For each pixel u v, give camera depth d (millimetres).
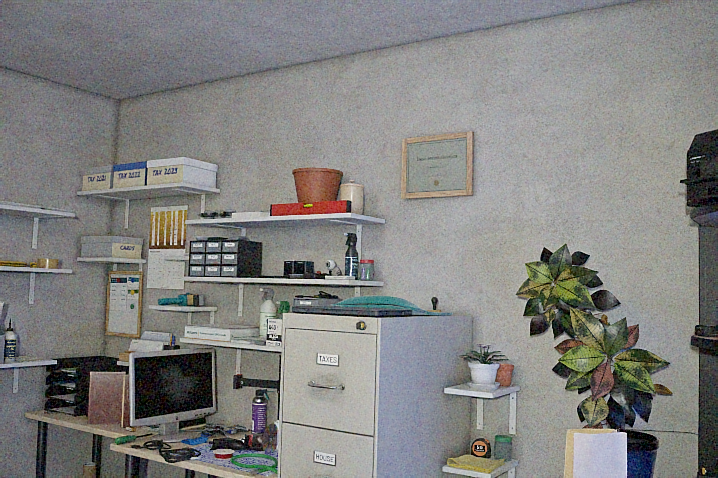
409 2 2527
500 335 2628
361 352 2147
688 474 2235
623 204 2418
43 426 3470
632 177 2408
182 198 3637
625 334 2173
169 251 3652
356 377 2149
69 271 3446
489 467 2389
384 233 2944
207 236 3514
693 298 2271
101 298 3879
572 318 2255
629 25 2452
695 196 1839
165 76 3512
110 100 3949
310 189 2917
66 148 3710
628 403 2126
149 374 2929
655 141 2375
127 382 3209
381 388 2116
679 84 2345
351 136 3076
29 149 3532
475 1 2499
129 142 3911
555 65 2591
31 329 3524
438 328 2436
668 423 2282
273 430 2808
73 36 2961
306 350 2262
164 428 3000
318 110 3188
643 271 2364
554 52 2597
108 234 3926
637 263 2377
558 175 2553
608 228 2440
